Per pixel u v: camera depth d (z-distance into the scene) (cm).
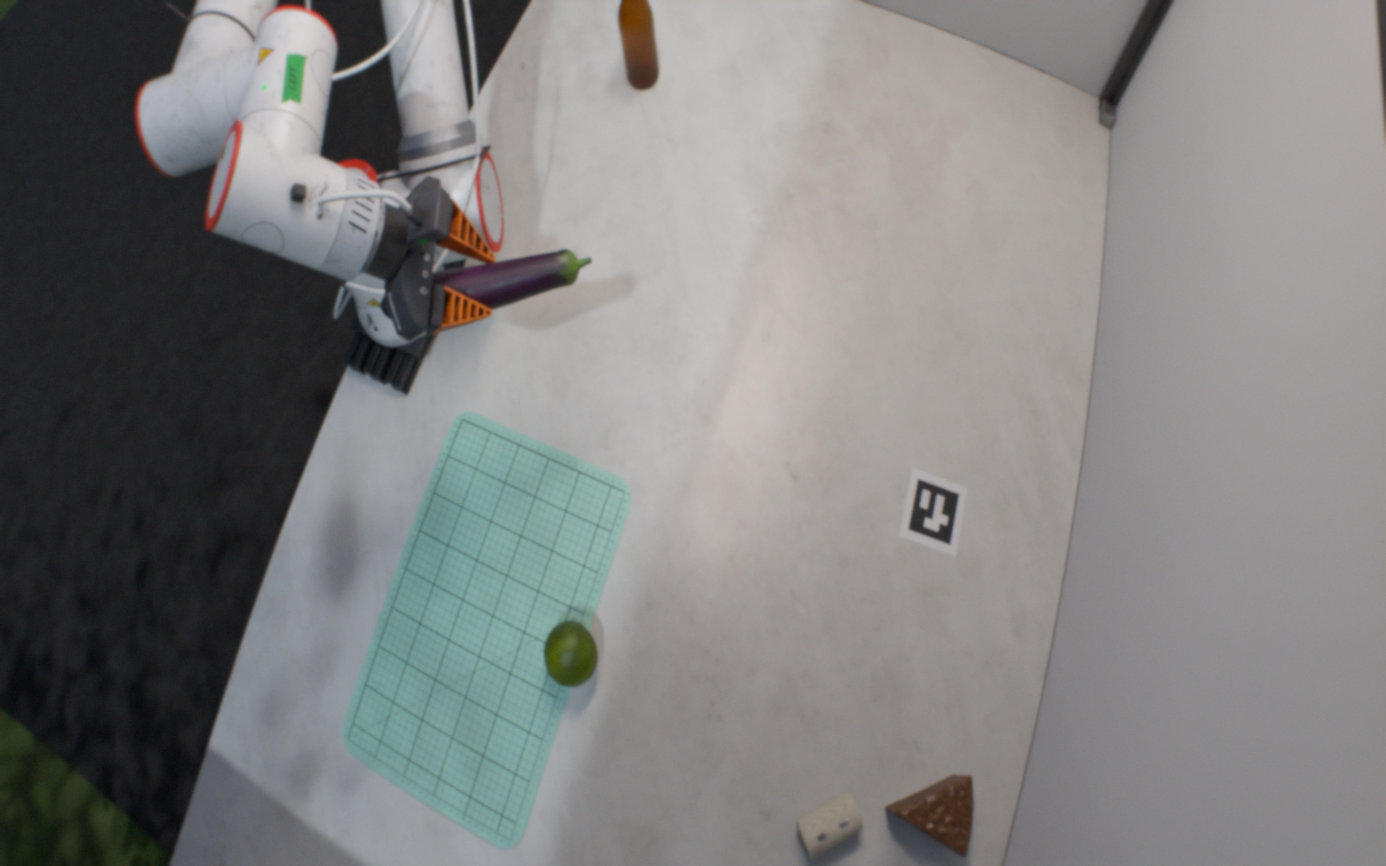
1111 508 81.1
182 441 194.8
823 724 87.7
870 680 88.9
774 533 94.7
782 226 107.5
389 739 88.5
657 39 119.5
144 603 180.7
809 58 117.0
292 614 93.8
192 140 51.9
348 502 98.1
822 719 87.9
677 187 110.2
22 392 203.8
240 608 179.5
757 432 98.6
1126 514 76.3
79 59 250.9
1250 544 49.7
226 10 54.7
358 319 102.3
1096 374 97.4
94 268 216.9
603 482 97.3
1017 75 115.3
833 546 93.9
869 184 109.2
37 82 248.6
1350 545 38.0
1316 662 38.5
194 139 51.8
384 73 231.0
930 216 107.3
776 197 109.0
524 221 109.8
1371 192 42.4
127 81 244.1
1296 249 50.6
